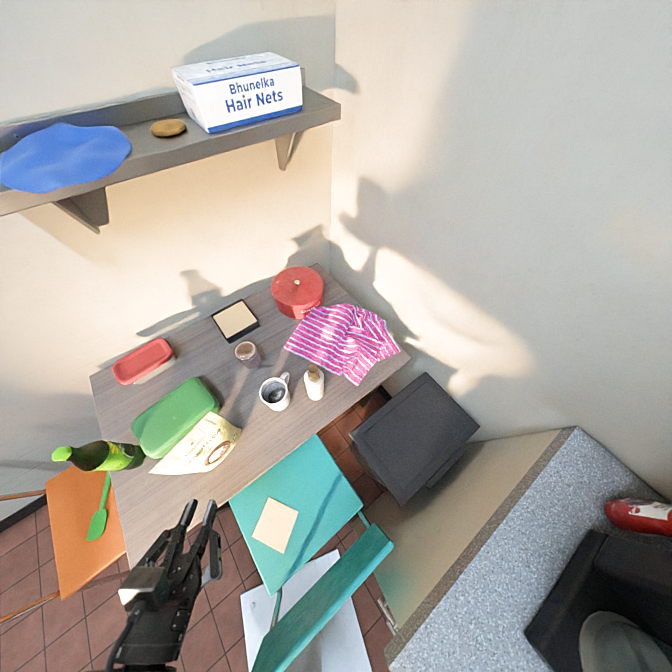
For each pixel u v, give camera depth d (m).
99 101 0.421
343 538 1.135
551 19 0.303
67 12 0.348
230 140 0.444
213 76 0.395
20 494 0.794
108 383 0.764
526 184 0.406
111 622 0.992
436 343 0.813
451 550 0.487
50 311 0.608
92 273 0.603
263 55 0.467
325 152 0.742
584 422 0.532
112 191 0.516
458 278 0.610
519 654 0.370
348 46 0.538
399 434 0.804
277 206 0.777
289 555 0.769
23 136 0.392
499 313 0.567
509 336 0.576
